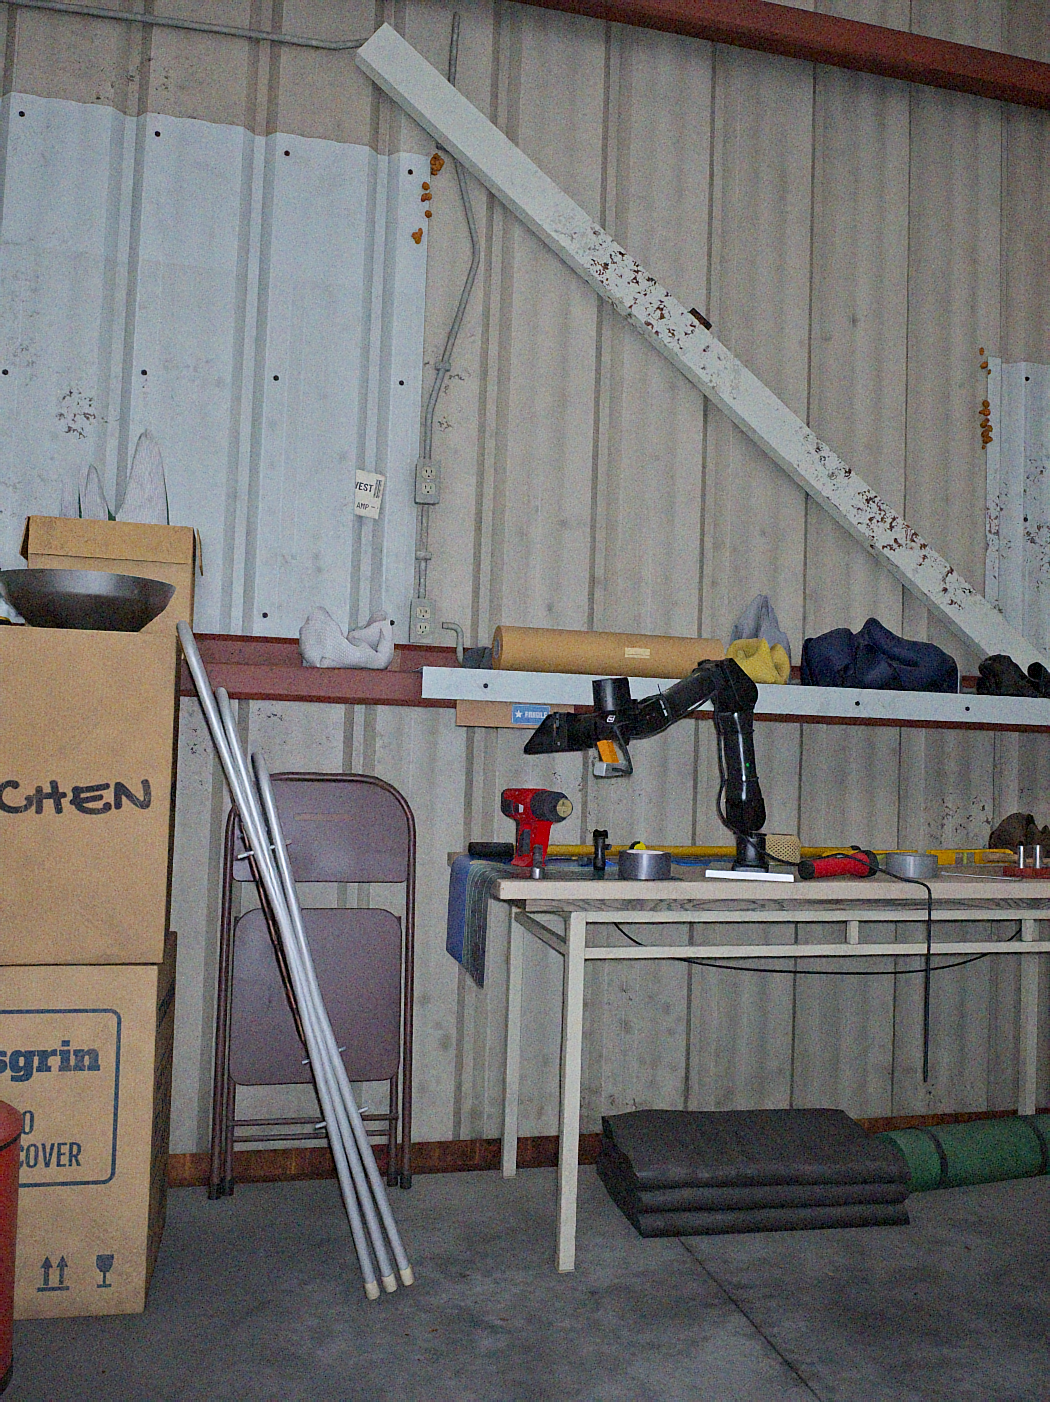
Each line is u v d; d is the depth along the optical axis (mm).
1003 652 3091
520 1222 2437
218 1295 2066
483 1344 1929
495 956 2805
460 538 2819
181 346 2664
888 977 3069
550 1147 2818
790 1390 1816
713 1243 2362
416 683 2575
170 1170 2597
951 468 3175
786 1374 1864
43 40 2621
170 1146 2607
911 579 3029
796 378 3061
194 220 2680
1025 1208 2594
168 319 2663
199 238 2681
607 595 2930
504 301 2888
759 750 2997
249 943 2601
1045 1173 2796
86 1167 1974
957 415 3180
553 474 2883
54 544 2390
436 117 2751
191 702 2651
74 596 2050
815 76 3136
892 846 3085
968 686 3153
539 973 2830
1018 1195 2672
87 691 2007
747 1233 2417
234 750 2042
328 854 2664
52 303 2596
